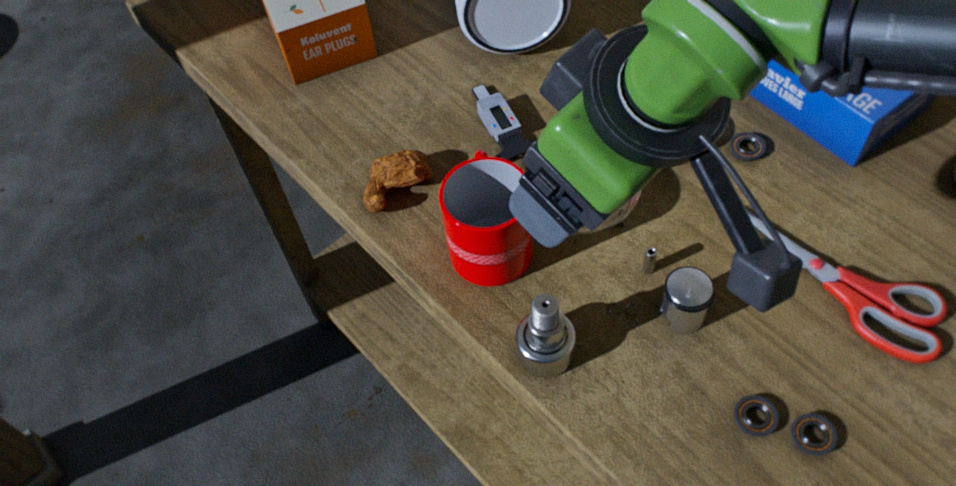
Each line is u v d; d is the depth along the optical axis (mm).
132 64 2302
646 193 820
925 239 762
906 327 704
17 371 1790
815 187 805
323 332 1772
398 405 1663
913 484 643
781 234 772
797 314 732
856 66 296
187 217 1982
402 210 837
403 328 1532
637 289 762
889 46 290
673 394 702
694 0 313
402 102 920
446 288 781
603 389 711
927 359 688
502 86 920
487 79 928
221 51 995
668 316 723
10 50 2385
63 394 1748
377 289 1585
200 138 2122
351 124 909
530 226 488
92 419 1709
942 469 647
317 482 1590
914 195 790
